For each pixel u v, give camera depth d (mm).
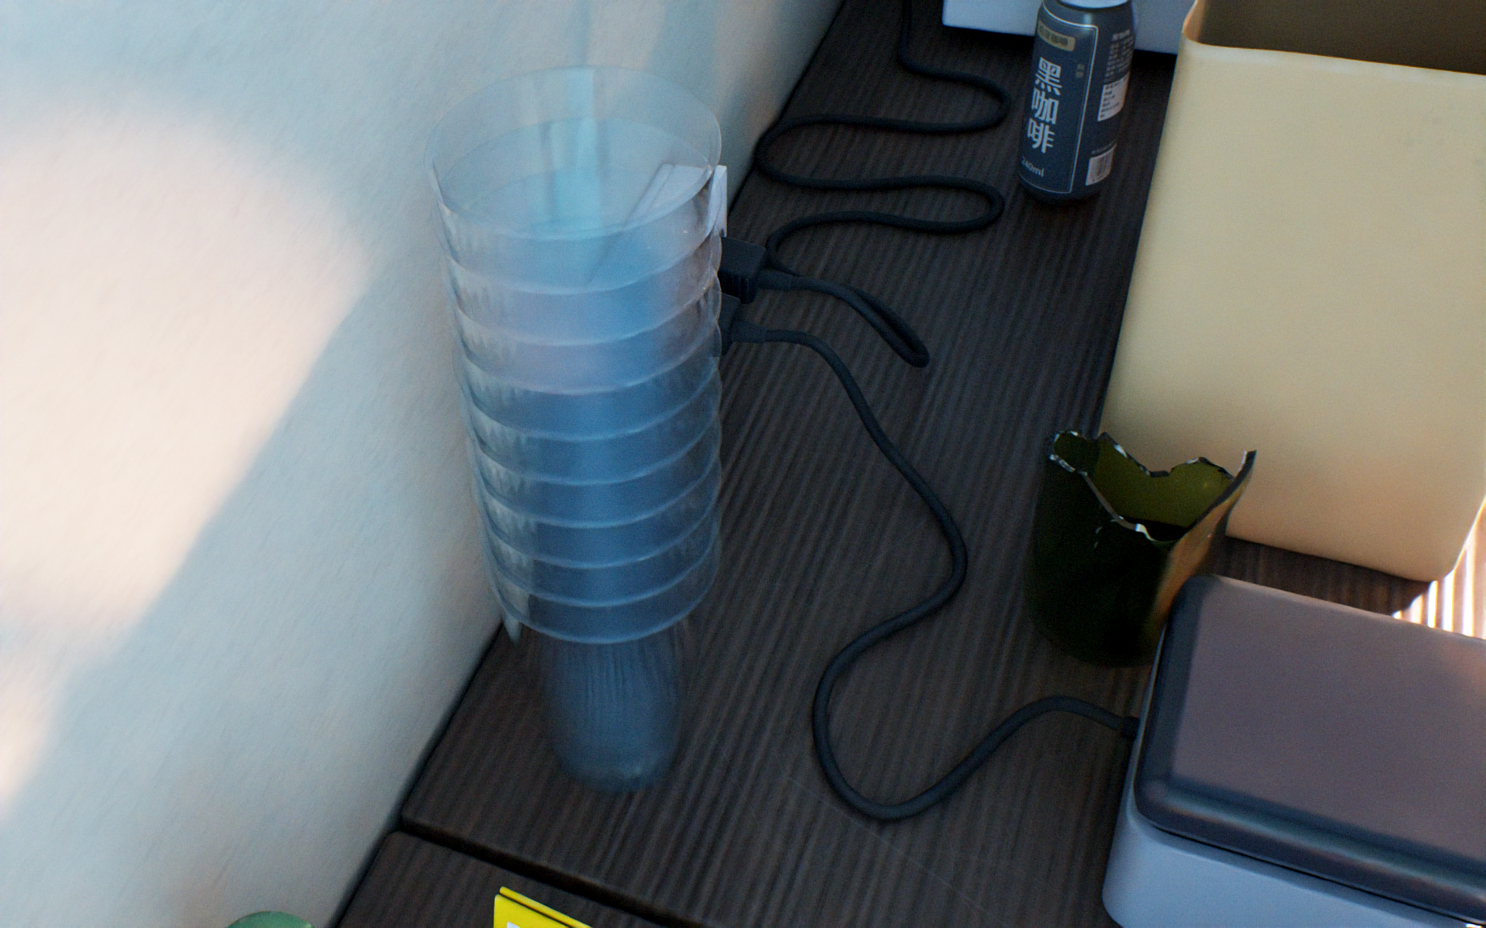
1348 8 838
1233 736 591
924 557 796
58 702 477
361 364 609
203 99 478
